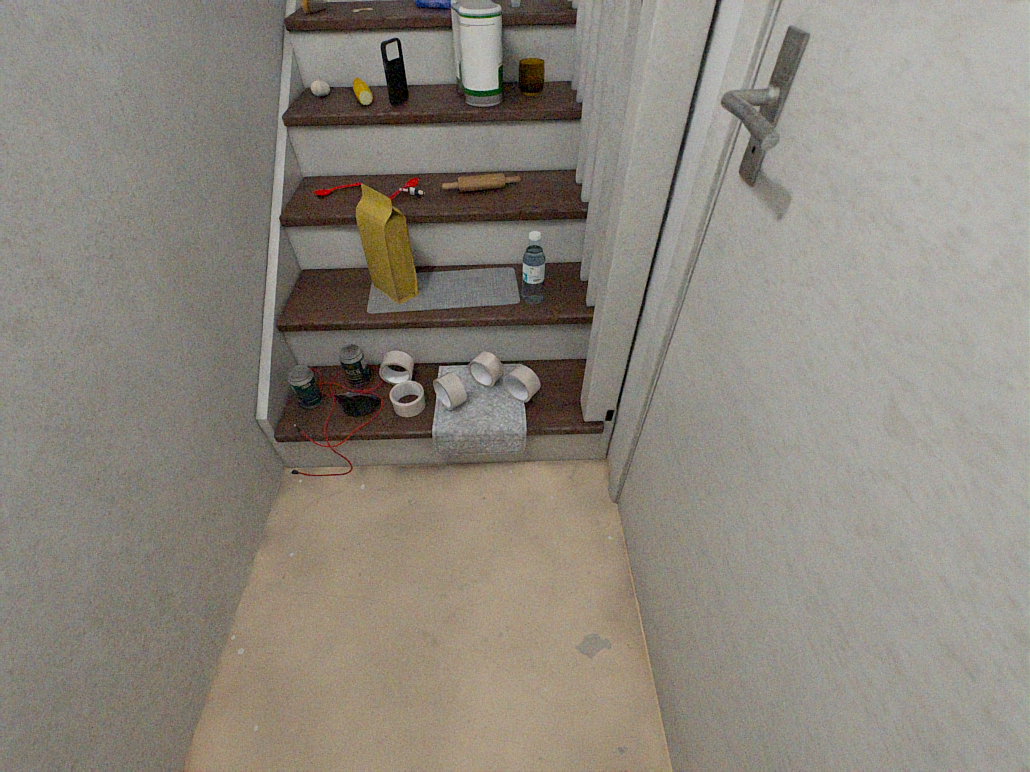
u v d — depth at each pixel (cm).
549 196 138.9
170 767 90.5
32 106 67.0
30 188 66.4
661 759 93.3
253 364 124.7
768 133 43.7
